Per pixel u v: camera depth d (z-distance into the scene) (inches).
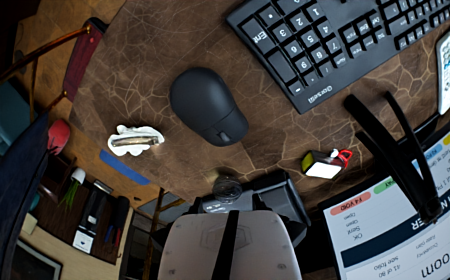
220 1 5.27
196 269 3.46
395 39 5.03
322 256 16.02
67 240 50.09
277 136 9.83
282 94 8.07
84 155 62.51
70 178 67.32
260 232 4.98
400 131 9.77
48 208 48.70
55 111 45.31
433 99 7.62
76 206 63.82
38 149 13.93
